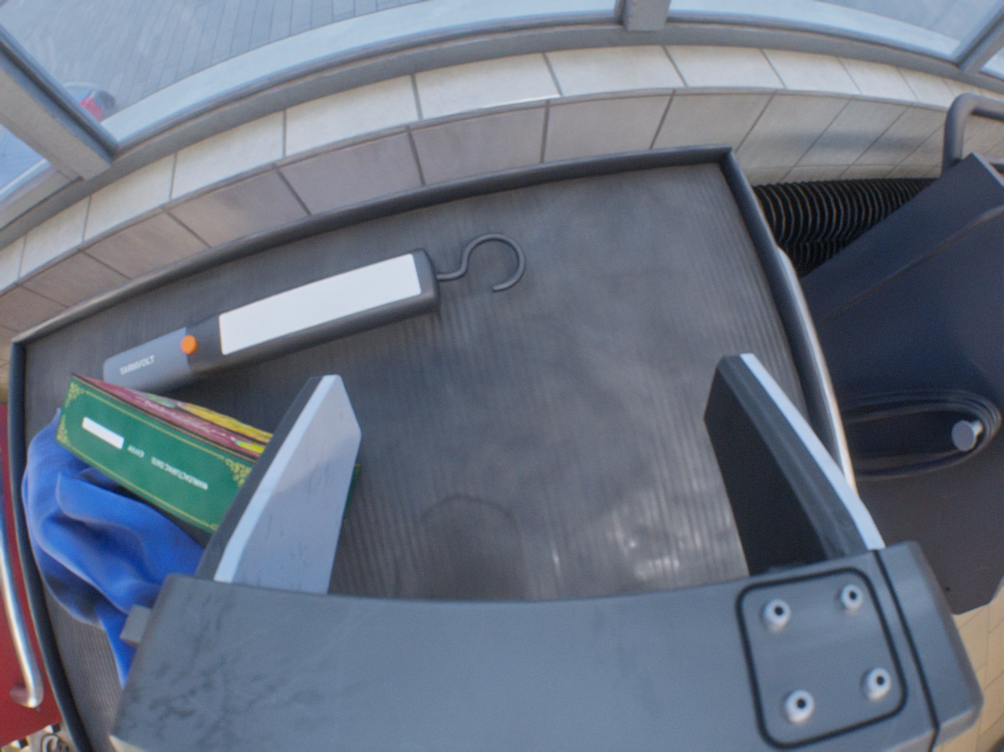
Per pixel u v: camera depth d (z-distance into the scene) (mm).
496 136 651
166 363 276
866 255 527
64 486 230
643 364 304
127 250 629
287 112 591
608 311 311
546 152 716
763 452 76
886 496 557
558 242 322
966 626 1068
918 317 454
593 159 316
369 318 288
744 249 321
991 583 340
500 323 310
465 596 275
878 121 693
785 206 849
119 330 313
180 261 304
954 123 329
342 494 101
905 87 625
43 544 215
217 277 320
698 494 287
